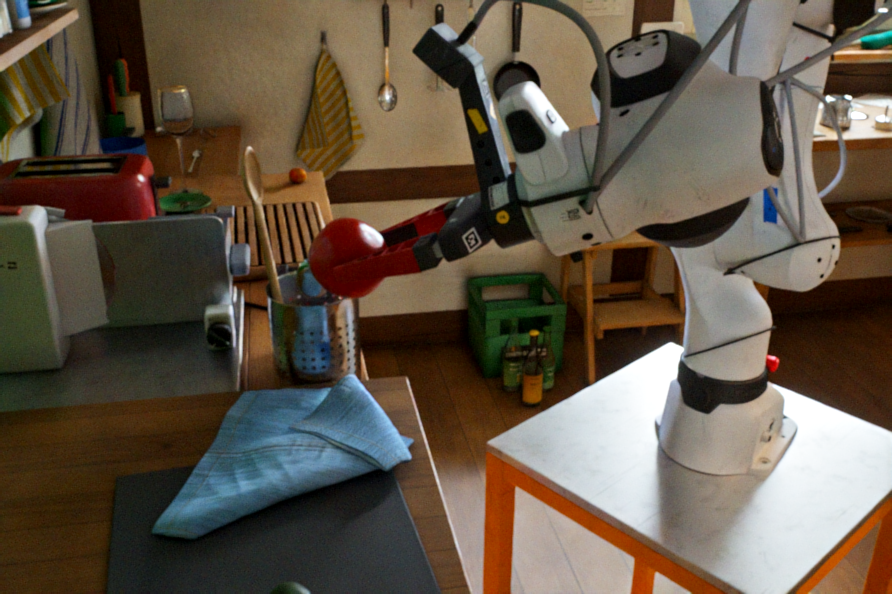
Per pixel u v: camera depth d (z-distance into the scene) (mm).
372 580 789
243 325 1326
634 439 1305
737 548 1087
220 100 2823
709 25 822
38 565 808
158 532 840
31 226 1080
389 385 1108
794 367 3157
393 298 3220
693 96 613
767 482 1209
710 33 824
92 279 1182
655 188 611
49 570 802
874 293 3612
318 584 784
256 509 863
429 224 742
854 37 683
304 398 1067
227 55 2771
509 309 2984
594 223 633
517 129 629
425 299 3246
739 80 613
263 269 1473
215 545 830
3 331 1126
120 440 994
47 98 1701
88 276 1177
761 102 594
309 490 891
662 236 737
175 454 970
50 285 1131
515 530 2347
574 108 3053
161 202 1808
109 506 887
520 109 624
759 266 1078
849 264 3531
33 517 870
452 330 3317
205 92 2805
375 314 3233
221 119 2848
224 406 1061
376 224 3092
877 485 1202
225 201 1855
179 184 1962
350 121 2868
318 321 1081
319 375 1111
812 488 1197
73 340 1241
